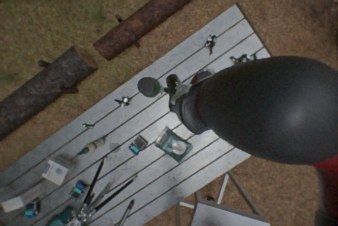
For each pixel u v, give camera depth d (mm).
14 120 1242
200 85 207
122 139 644
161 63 621
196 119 203
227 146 629
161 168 645
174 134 614
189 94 209
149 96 477
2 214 683
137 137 629
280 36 1303
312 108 81
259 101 95
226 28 604
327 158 99
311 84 83
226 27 604
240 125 107
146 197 654
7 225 685
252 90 100
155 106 631
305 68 88
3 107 1181
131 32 1189
